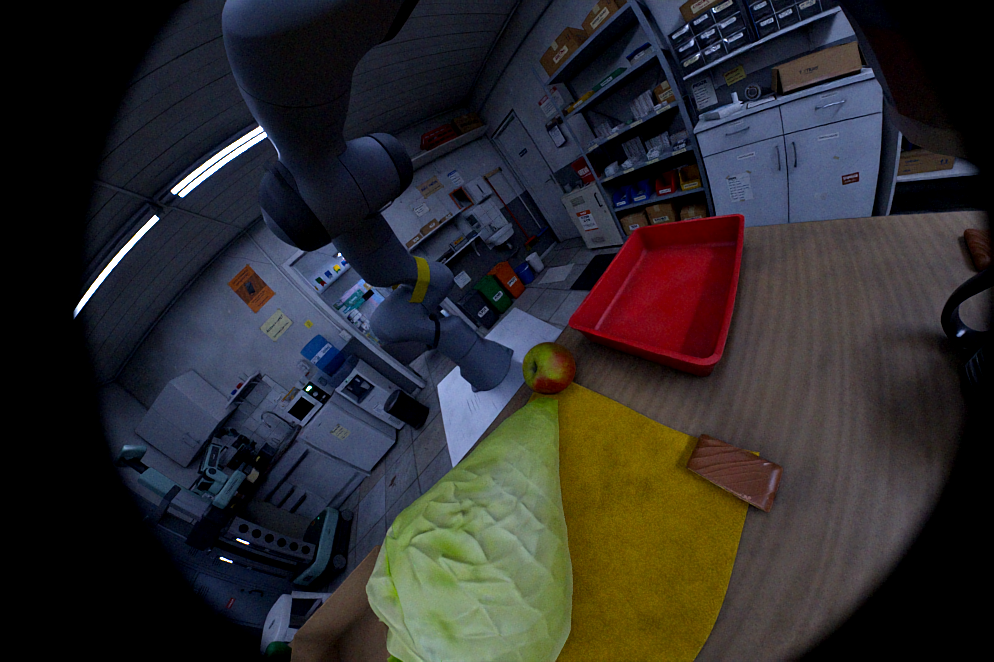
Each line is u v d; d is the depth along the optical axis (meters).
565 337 0.353
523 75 1.741
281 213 0.148
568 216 3.043
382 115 1.604
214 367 1.025
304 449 1.197
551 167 2.492
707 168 1.129
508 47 1.564
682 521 0.101
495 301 2.601
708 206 1.325
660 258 0.354
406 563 0.066
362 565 0.119
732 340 0.181
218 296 1.081
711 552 0.076
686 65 0.914
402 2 0.088
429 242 2.379
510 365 0.608
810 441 0.084
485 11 1.129
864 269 0.114
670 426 0.163
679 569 0.078
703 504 0.102
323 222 0.187
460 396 0.621
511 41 1.500
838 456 0.065
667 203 1.591
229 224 1.015
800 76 0.498
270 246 1.382
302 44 0.072
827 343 0.113
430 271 0.468
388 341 0.420
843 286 0.125
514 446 0.157
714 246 0.289
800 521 0.058
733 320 0.195
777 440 0.100
